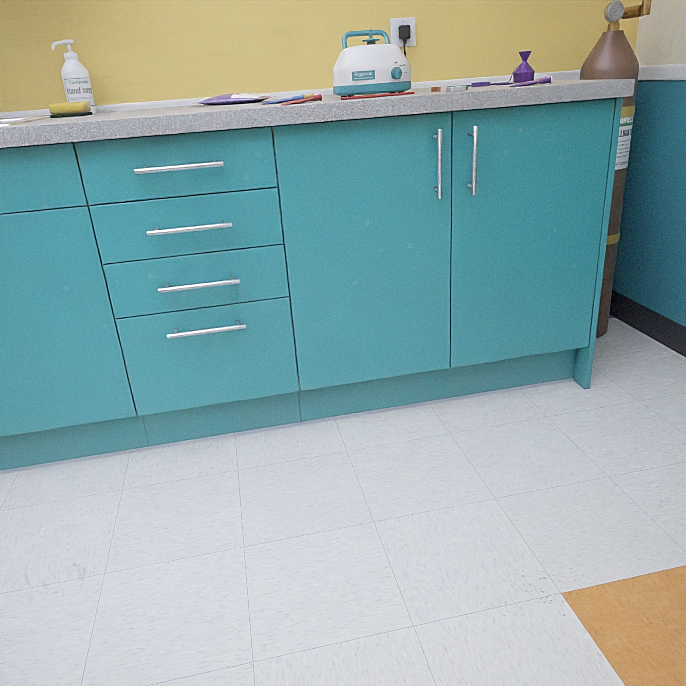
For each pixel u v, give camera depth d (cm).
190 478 163.0
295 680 106.3
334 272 160.9
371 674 106.4
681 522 135.9
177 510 151.1
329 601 121.8
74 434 170.6
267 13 185.7
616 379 198.0
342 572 128.7
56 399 158.8
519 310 176.9
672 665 104.3
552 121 157.1
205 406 175.5
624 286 237.5
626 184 227.8
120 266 149.1
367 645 111.9
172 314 156.4
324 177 150.8
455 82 204.3
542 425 175.8
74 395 159.4
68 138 132.4
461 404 189.7
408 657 109.0
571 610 116.1
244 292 158.0
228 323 160.4
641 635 110.1
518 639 111.0
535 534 135.4
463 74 204.5
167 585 128.5
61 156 137.1
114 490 160.3
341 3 188.8
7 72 178.0
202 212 148.1
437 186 153.9
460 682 103.9
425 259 164.8
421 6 193.8
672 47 196.1
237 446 175.9
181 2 180.1
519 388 195.4
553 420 177.8
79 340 154.1
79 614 122.9
